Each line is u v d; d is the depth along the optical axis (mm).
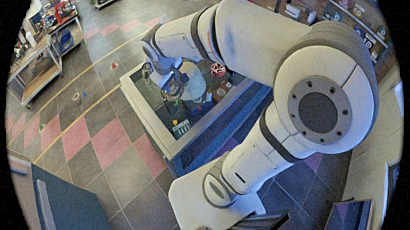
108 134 1772
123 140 1748
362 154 1436
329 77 77
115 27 3260
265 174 229
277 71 121
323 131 97
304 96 99
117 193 1422
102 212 1268
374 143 1269
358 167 1407
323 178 1576
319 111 93
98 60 2553
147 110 841
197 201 563
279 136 161
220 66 974
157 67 405
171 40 240
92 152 1624
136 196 1434
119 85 2205
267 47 123
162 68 399
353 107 70
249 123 1961
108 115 1917
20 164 473
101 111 1944
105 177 1492
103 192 1402
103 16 3762
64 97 2054
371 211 751
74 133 1728
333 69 73
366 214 785
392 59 1267
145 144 1745
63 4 1959
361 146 1562
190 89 859
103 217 1220
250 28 128
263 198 1486
